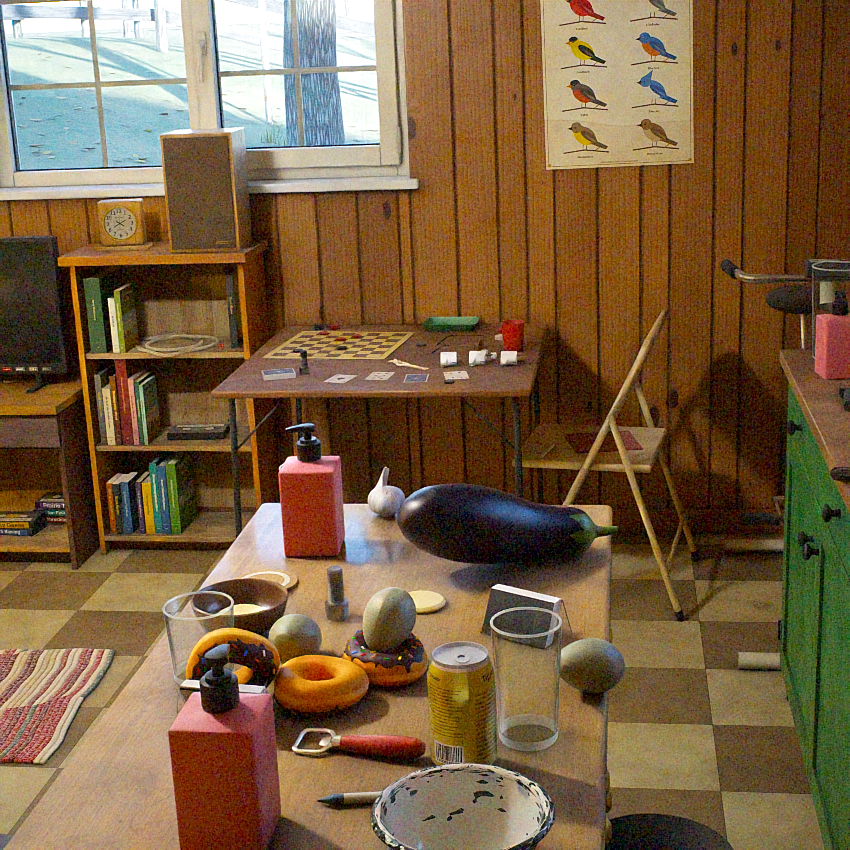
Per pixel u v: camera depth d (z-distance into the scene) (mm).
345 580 1878
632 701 3480
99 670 3758
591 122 4280
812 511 2838
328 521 1949
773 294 3998
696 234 4333
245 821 1237
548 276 4433
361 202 4450
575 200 4355
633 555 4434
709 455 4527
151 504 4589
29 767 3285
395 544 2002
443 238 4445
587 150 4304
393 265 4492
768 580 4190
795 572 3186
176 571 4465
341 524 1997
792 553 3242
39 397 4433
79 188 4553
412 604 1588
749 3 4128
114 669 3783
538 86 4276
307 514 1949
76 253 4390
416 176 4402
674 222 4332
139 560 4574
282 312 4591
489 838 1251
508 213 4396
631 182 4316
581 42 4219
